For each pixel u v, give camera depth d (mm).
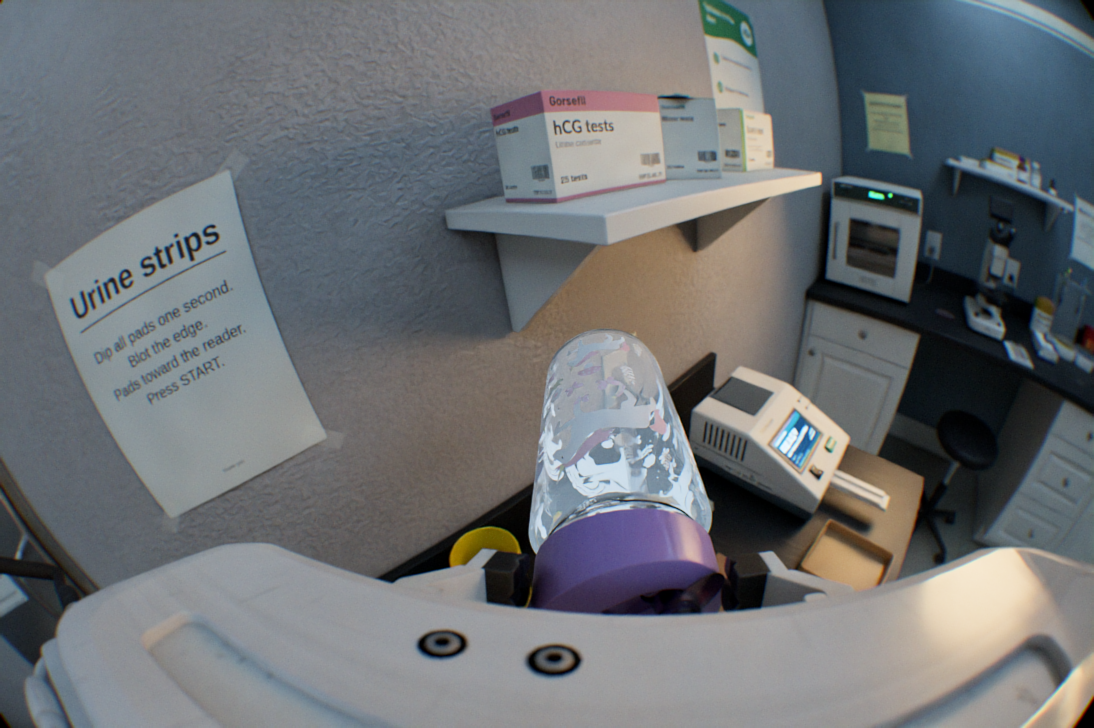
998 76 446
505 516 557
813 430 568
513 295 447
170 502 262
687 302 724
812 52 919
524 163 299
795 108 876
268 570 65
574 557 103
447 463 483
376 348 382
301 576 66
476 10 311
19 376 118
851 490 491
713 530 551
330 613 55
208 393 276
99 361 191
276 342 312
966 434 847
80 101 101
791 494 517
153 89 156
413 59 300
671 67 512
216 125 213
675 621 56
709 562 100
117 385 209
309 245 308
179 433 262
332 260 327
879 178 1251
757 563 89
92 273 170
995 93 513
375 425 405
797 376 1498
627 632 54
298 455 355
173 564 54
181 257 231
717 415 607
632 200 263
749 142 446
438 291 407
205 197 230
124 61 118
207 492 290
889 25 780
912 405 1483
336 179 303
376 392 396
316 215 303
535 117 264
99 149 139
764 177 387
